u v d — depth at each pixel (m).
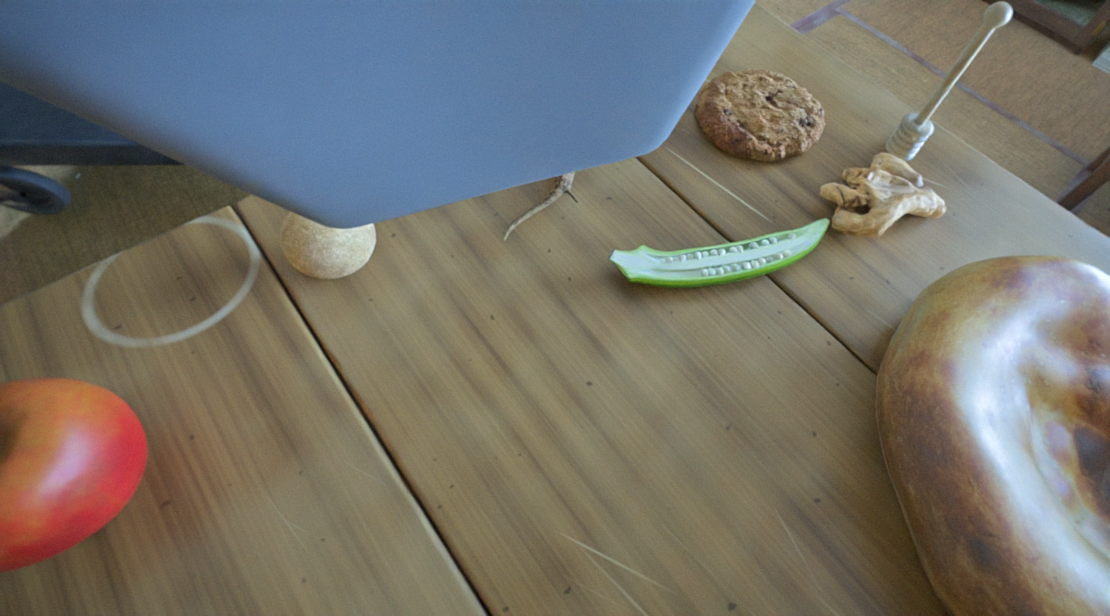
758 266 0.291
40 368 0.233
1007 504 0.202
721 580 0.217
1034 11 1.769
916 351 0.244
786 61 0.416
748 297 0.293
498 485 0.227
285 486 0.218
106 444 0.186
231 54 0.054
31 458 0.169
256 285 0.266
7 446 0.169
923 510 0.208
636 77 0.087
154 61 0.051
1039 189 1.384
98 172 1.107
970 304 0.258
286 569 0.203
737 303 0.290
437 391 0.247
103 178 1.100
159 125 0.060
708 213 0.323
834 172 0.354
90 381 0.233
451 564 0.210
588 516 0.225
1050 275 0.273
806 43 0.432
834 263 0.312
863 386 0.271
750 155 0.346
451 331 0.264
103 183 1.094
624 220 0.313
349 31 0.058
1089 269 0.279
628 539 0.221
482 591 0.207
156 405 0.230
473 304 0.273
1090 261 0.334
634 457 0.240
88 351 0.240
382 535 0.213
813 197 0.339
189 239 0.276
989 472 0.207
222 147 0.068
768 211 0.329
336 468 0.224
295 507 0.215
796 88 0.377
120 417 0.195
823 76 0.410
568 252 0.297
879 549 0.230
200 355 0.244
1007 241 0.336
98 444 0.183
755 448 0.248
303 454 0.226
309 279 0.271
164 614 0.192
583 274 0.290
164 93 0.055
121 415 0.196
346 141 0.079
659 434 0.247
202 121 0.062
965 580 0.194
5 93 0.952
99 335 0.244
